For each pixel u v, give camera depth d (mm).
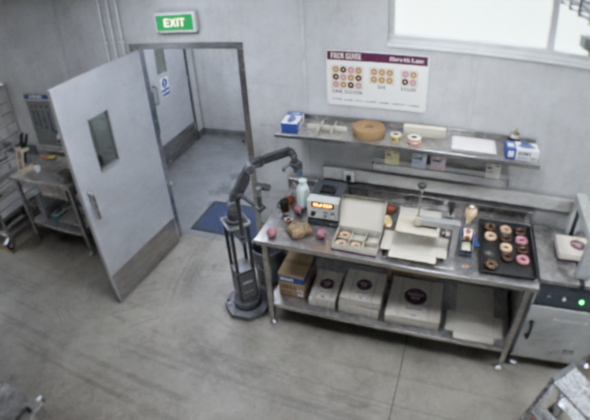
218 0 3156
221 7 3179
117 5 3451
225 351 3506
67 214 4799
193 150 6583
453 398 2996
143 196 4071
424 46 2845
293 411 3022
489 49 2714
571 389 2142
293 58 3221
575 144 2804
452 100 2979
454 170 3122
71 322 3808
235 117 6680
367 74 3090
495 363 3204
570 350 2903
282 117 3525
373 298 3357
